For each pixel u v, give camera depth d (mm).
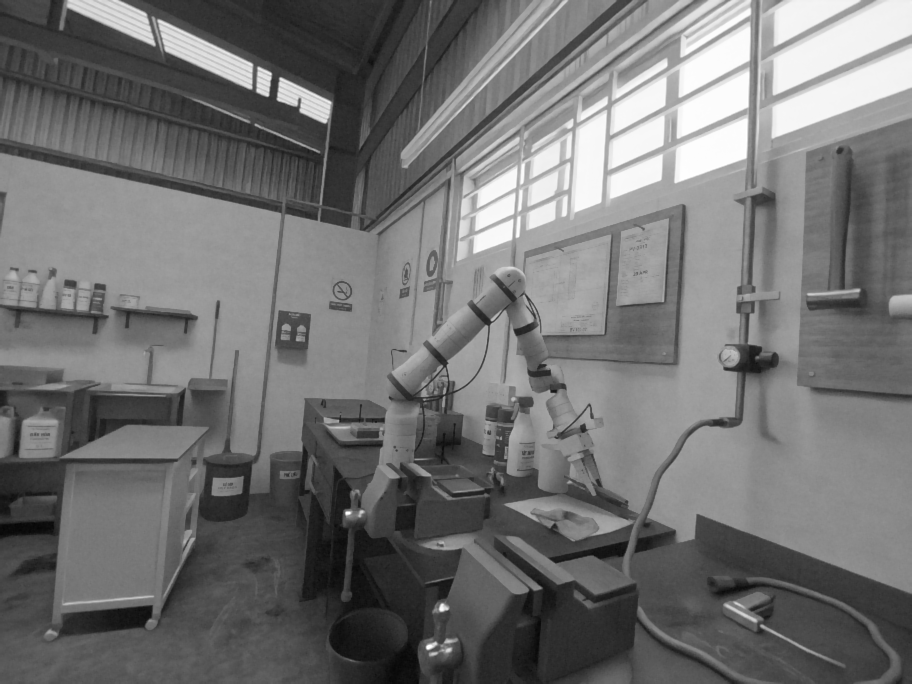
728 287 947
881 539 674
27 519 2197
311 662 1529
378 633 1491
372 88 5014
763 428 855
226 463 2658
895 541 659
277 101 4444
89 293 2634
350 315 3549
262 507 2943
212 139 6445
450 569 727
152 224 2866
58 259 2620
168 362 2919
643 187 1249
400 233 3132
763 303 878
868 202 702
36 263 2567
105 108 5794
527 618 466
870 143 705
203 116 6391
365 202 4872
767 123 946
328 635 1352
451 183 2262
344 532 2204
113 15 4838
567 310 1387
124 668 1402
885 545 669
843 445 734
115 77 5829
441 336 1118
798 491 788
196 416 3004
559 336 1422
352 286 3552
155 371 2882
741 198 885
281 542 2450
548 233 1571
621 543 905
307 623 1748
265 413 3229
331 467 1608
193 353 2993
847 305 677
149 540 1615
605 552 945
